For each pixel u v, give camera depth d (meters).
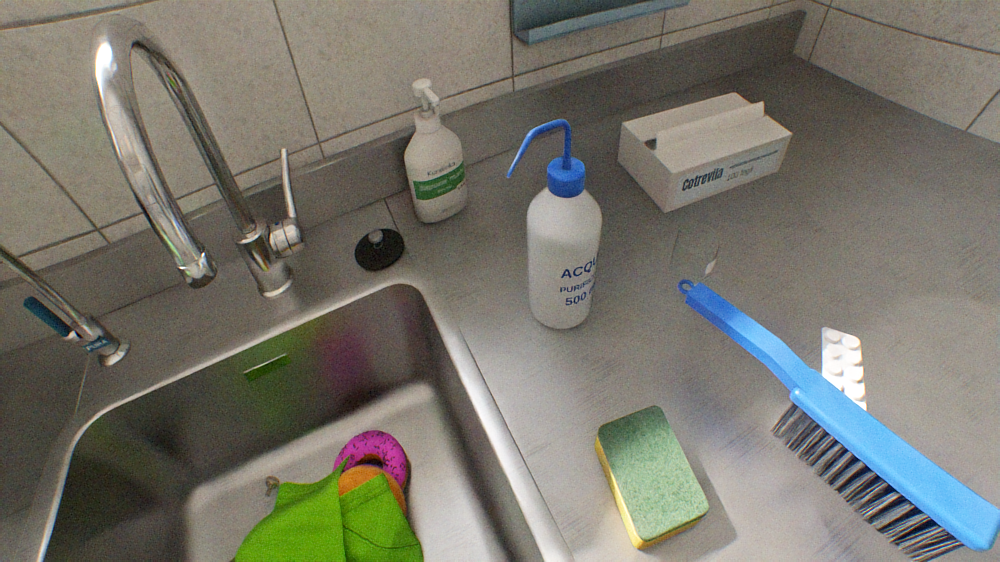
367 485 0.527
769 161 0.627
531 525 0.373
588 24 0.611
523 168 0.690
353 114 0.592
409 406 0.674
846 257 0.534
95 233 0.517
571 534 0.367
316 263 0.593
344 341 0.580
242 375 0.533
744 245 0.560
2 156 0.436
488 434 0.429
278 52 0.502
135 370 0.501
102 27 0.270
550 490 0.392
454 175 0.594
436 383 0.672
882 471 0.316
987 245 0.530
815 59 0.868
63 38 0.405
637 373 0.458
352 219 0.644
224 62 0.481
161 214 0.269
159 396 0.492
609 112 0.772
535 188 0.658
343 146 0.612
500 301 0.531
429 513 0.575
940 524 0.297
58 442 0.445
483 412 0.443
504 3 0.594
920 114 0.731
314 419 0.637
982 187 0.600
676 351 0.471
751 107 0.626
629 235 0.585
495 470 0.444
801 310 0.489
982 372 0.424
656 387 0.447
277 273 0.546
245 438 0.595
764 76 0.845
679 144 0.603
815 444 0.384
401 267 0.574
